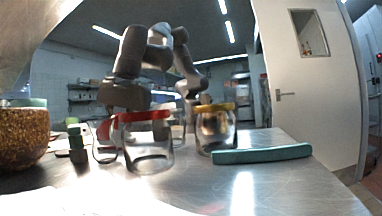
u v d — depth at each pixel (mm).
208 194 158
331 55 1005
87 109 4141
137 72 465
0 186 79
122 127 2157
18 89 6043
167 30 731
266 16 1175
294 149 209
